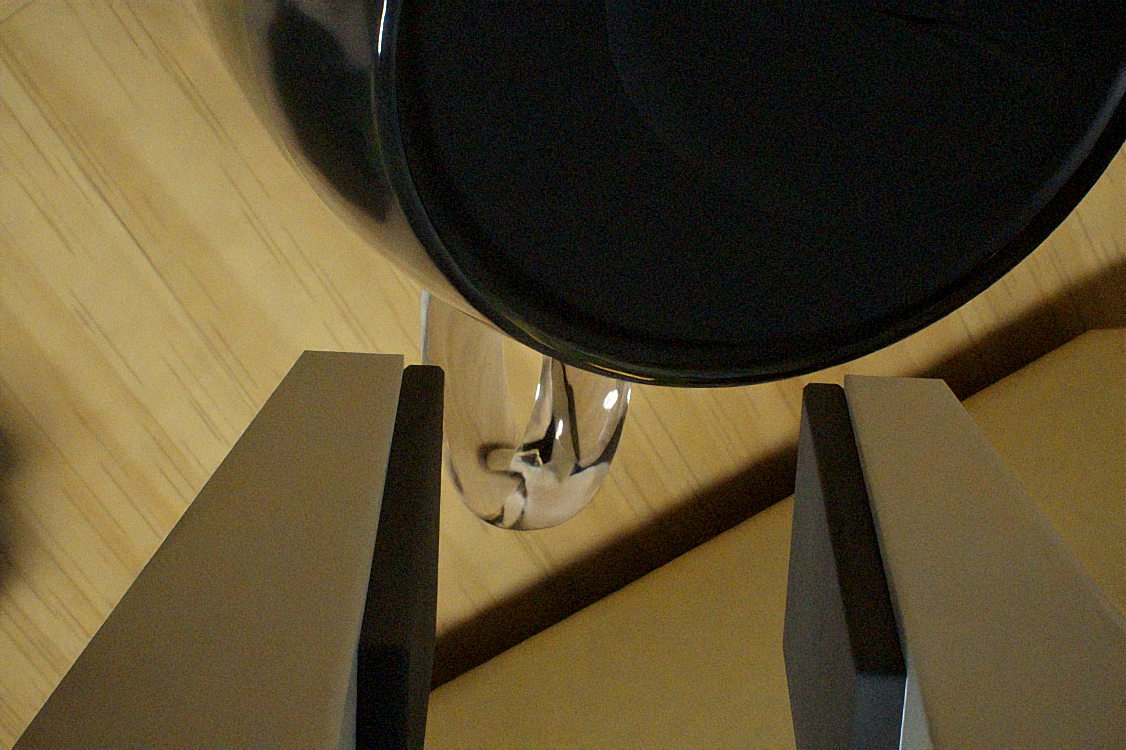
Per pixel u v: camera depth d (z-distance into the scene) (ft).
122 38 1.121
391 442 0.449
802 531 0.467
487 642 1.348
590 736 1.256
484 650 1.351
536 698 1.280
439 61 0.846
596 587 1.351
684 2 0.860
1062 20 0.907
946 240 0.942
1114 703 0.366
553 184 0.882
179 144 1.155
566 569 1.339
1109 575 1.215
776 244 0.922
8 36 1.105
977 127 0.920
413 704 0.404
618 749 1.246
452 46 0.845
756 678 1.245
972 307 1.329
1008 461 1.275
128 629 0.374
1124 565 1.216
